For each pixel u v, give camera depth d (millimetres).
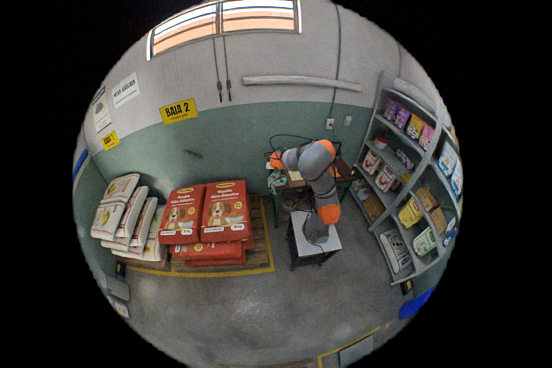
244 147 1593
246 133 1471
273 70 1036
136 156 1343
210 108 1204
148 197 1875
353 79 1111
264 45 852
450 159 481
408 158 1206
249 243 1390
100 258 919
